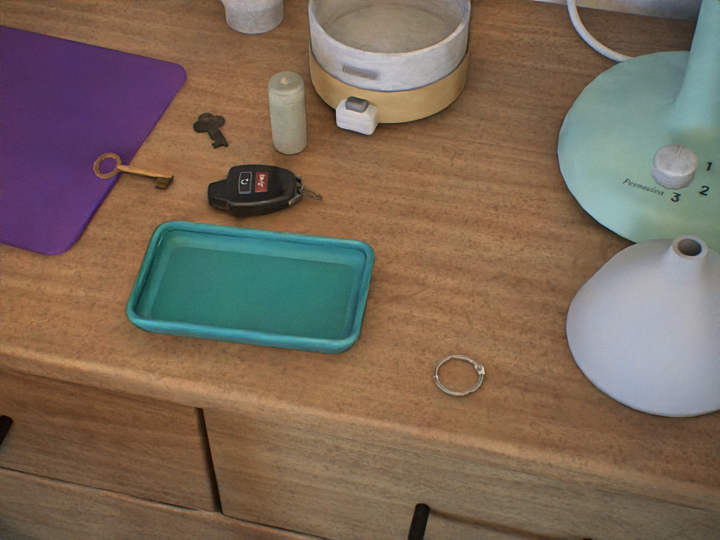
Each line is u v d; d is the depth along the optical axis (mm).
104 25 975
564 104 901
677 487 682
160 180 846
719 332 690
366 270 769
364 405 720
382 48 908
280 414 728
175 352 749
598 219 807
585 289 748
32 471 890
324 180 850
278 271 786
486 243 807
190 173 857
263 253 797
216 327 739
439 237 811
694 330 687
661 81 860
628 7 994
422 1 932
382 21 931
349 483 789
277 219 825
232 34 965
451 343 750
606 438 702
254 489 827
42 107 902
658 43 948
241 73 931
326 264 790
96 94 911
